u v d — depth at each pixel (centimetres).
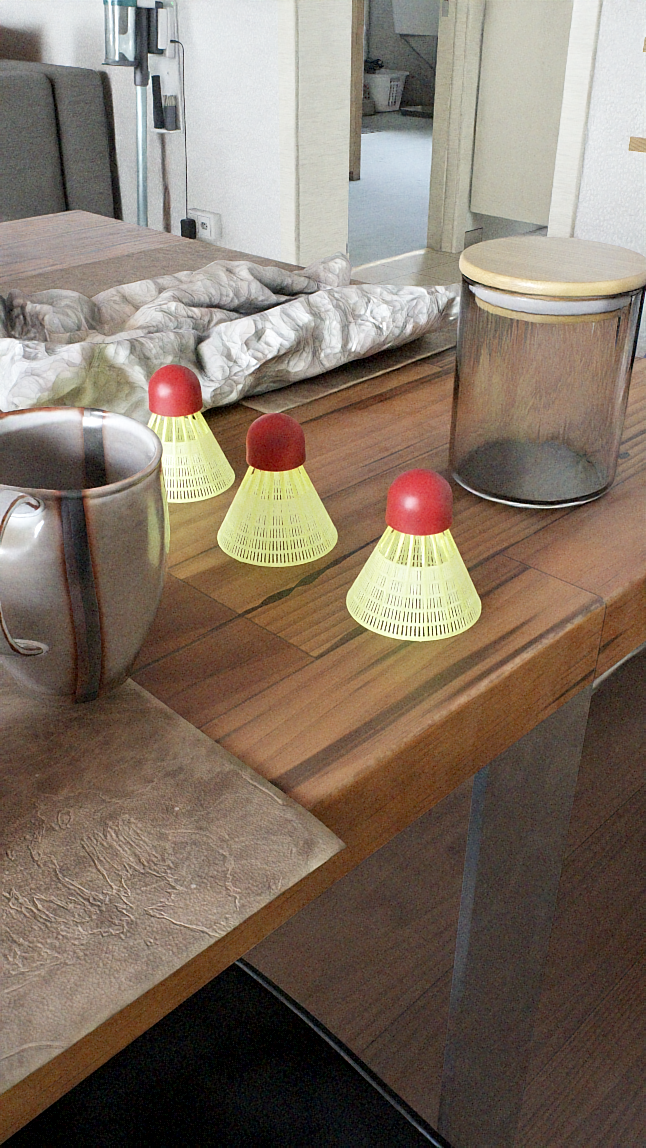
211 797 38.7
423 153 639.8
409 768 42.8
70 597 38.7
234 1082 59.8
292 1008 64.7
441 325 81.3
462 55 387.8
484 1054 76.7
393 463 64.7
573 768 68.5
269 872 35.7
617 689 170.7
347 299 73.8
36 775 39.7
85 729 42.1
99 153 344.7
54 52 357.8
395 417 71.3
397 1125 58.4
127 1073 60.1
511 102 391.1
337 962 124.0
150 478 39.5
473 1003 71.1
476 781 60.2
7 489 36.4
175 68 316.6
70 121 333.4
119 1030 34.9
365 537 56.4
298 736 42.0
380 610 48.2
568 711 64.4
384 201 512.8
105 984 31.8
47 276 101.7
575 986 121.3
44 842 36.7
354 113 542.6
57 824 37.5
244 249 325.9
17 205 331.1
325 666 46.1
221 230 330.1
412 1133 58.1
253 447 52.6
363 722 42.8
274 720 42.9
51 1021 30.7
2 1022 30.5
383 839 43.4
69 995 31.4
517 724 48.8
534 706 49.5
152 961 32.6
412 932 127.9
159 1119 57.8
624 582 52.6
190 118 321.7
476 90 399.5
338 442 67.5
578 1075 111.6
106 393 65.4
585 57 224.8
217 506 59.6
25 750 41.0
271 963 123.9
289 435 52.3
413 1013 118.1
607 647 53.3
